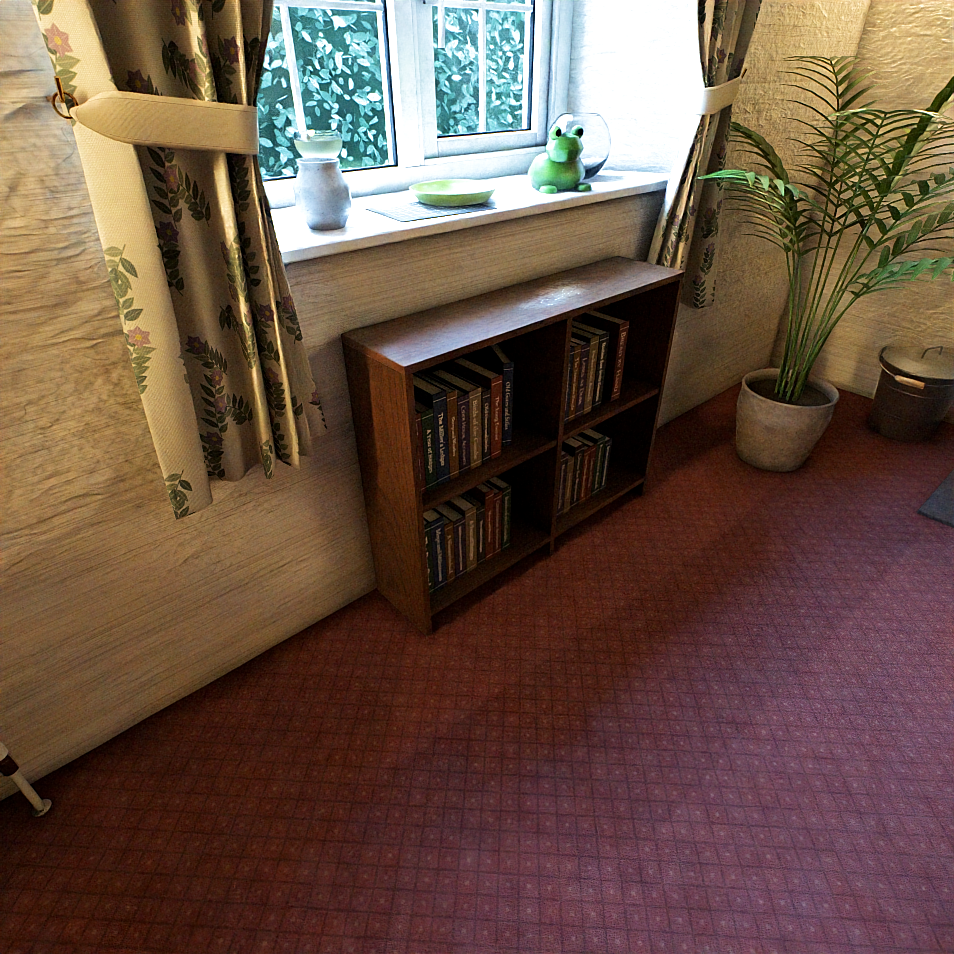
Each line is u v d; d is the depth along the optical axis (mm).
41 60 768
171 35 799
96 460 1014
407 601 1488
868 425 2341
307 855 1072
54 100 740
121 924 987
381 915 996
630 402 1670
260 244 937
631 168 1815
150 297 874
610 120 1768
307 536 1387
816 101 2094
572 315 1334
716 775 1189
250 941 967
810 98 2058
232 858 1069
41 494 980
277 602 1410
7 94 760
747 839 1090
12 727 1109
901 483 2016
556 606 1565
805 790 1163
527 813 1130
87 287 903
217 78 842
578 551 1741
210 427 1081
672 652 1440
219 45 815
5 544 976
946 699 1328
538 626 1509
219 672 1383
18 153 790
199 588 1253
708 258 1854
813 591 1604
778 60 1841
